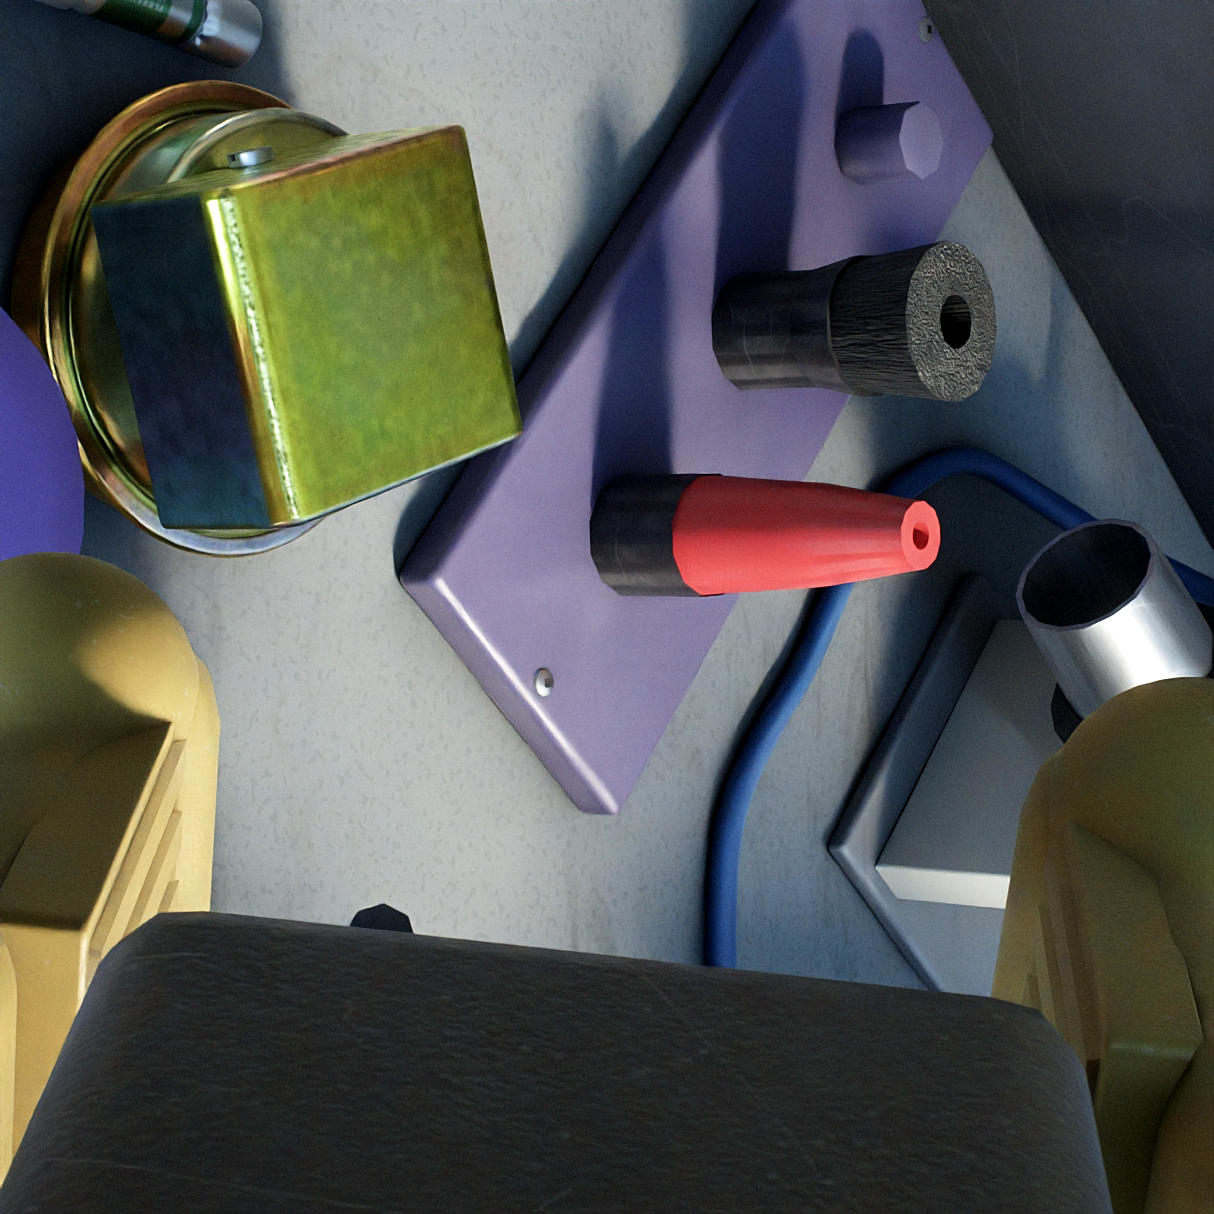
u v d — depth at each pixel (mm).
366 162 521
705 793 706
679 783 699
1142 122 783
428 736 636
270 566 601
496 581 633
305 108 606
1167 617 678
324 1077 88
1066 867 191
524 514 639
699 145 683
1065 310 820
